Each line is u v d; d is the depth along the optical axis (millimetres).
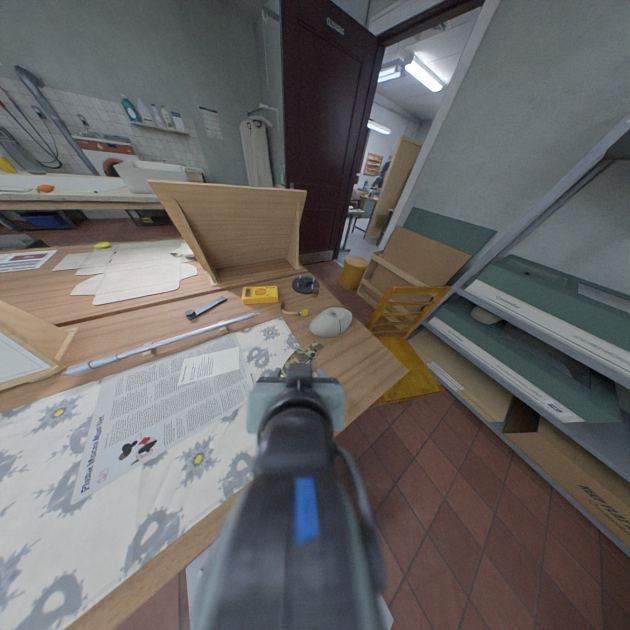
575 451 790
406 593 614
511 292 739
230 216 465
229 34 2254
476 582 652
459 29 1860
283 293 578
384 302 718
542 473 861
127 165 1399
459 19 1750
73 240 2153
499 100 845
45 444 234
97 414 267
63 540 182
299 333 454
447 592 627
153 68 2138
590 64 639
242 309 493
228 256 605
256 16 2164
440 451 965
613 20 583
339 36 1078
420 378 845
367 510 71
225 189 396
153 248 687
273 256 728
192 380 325
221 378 336
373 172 5061
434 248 1228
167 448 249
